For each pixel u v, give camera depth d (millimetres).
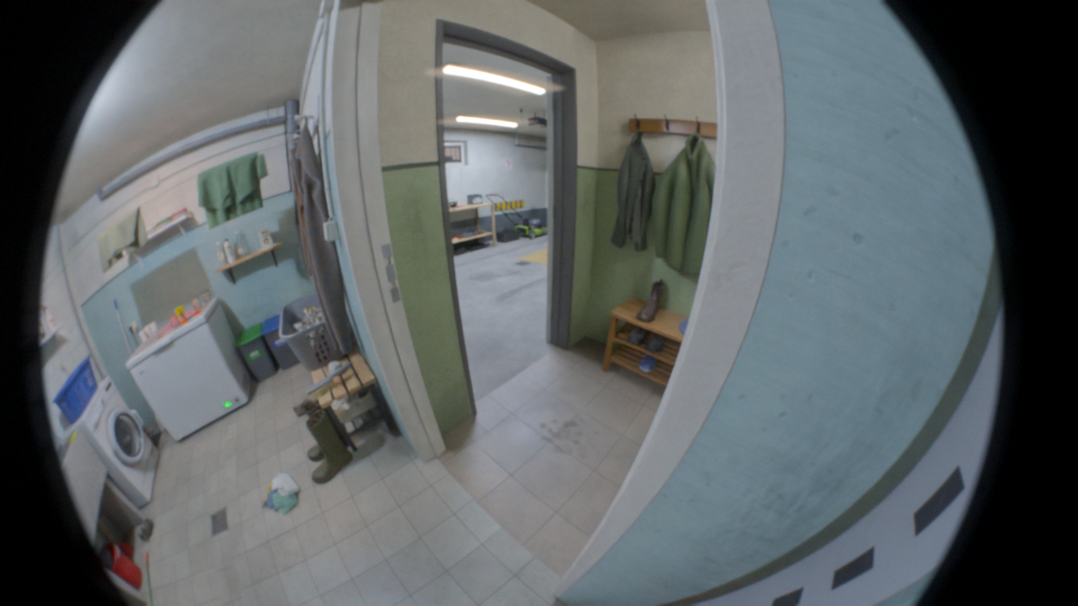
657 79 1093
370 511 994
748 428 116
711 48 757
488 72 1743
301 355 1143
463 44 830
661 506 187
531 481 1204
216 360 1177
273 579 515
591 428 1481
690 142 1081
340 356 1332
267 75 733
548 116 1438
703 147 1064
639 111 1283
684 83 1000
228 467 937
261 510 803
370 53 482
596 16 864
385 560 794
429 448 1273
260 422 1338
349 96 519
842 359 67
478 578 780
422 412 1153
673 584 208
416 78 698
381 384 1185
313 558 699
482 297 3094
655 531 203
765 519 112
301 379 1805
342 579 660
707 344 126
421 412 1149
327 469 1098
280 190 1626
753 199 84
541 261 4239
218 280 1404
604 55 1209
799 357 87
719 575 152
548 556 868
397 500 1072
